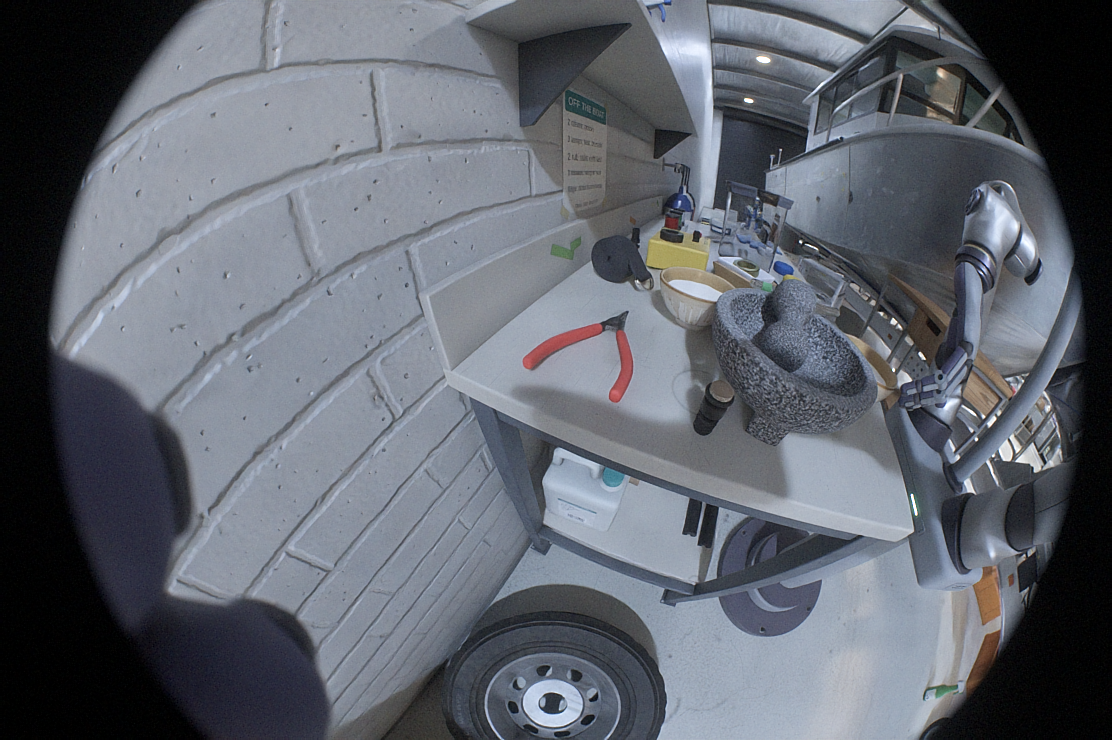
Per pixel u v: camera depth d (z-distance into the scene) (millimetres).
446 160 211
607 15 121
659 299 443
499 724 299
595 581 792
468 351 326
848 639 334
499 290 342
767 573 300
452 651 544
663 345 345
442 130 187
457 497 419
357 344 203
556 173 384
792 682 310
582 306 420
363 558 238
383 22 67
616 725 296
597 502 556
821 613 487
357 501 229
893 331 1207
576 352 334
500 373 306
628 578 794
